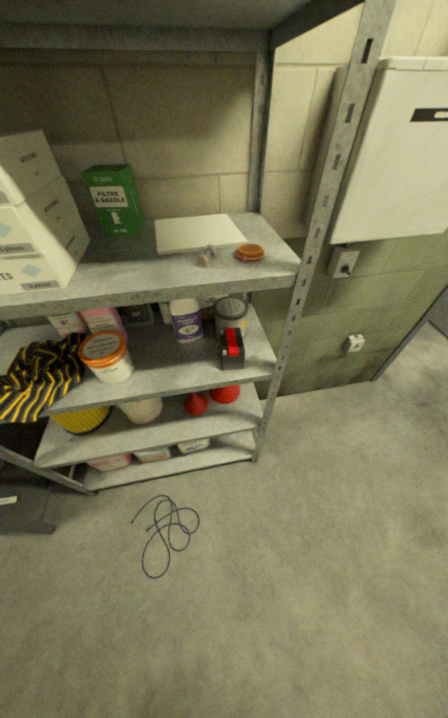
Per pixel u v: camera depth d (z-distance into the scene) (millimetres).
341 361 1532
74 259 488
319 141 644
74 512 1255
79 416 918
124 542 1167
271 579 1070
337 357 1486
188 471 1391
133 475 1271
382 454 1447
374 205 613
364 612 998
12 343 827
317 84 561
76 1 343
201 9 378
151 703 851
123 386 695
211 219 660
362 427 1569
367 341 1416
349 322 1250
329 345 1372
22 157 362
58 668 906
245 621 984
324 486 1329
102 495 1309
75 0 340
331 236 658
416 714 830
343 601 1021
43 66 469
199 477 1368
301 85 558
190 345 812
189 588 1053
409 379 1839
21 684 882
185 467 1297
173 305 698
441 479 1348
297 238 842
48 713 839
